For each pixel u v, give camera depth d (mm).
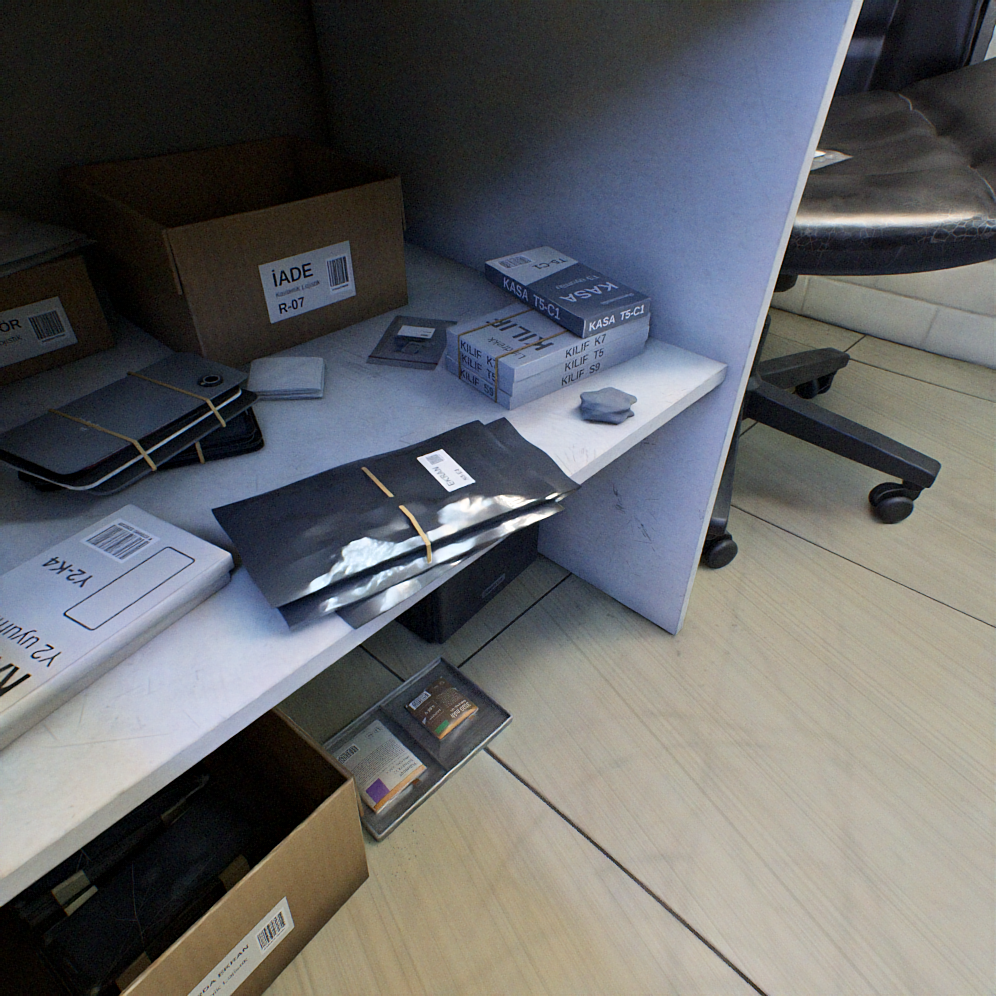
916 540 1162
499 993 687
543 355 663
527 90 761
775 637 1004
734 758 865
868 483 1270
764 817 814
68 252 692
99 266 766
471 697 912
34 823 380
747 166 652
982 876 784
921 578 1099
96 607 452
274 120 941
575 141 750
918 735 900
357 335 780
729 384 757
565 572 1087
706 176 678
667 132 684
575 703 913
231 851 679
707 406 787
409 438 638
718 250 701
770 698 929
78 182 694
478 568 945
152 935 632
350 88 927
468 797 819
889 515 1176
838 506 1221
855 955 723
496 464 555
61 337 699
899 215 806
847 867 781
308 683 928
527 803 815
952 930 746
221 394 619
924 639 1011
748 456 1325
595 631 1002
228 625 473
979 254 817
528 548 1040
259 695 435
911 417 1428
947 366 1574
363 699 911
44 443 545
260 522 502
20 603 454
